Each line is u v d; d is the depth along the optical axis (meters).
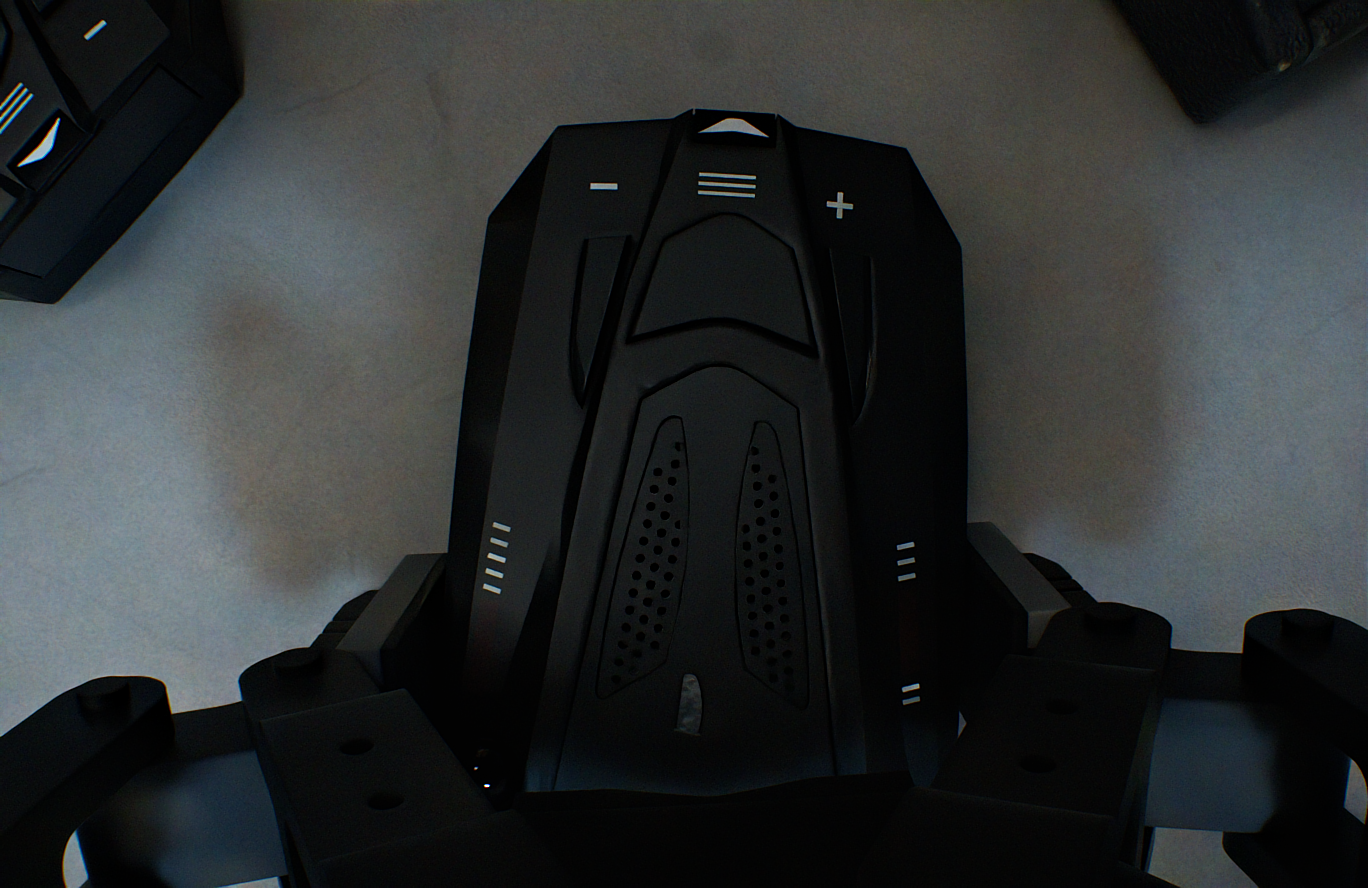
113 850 0.098
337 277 0.160
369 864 0.060
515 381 0.131
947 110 0.162
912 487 0.131
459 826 0.064
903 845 0.060
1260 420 0.161
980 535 0.141
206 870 0.101
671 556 0.134
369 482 0.159
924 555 0.131
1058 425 0.161
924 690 0.129
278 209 0.160
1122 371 0.161
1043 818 0.061
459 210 0.160
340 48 0.161
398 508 0.159
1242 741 0.099
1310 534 0.161
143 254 0.159
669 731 0.125
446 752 0.079
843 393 0.130
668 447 0.127
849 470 0.129
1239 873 0.160
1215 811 0.101
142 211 0.158
